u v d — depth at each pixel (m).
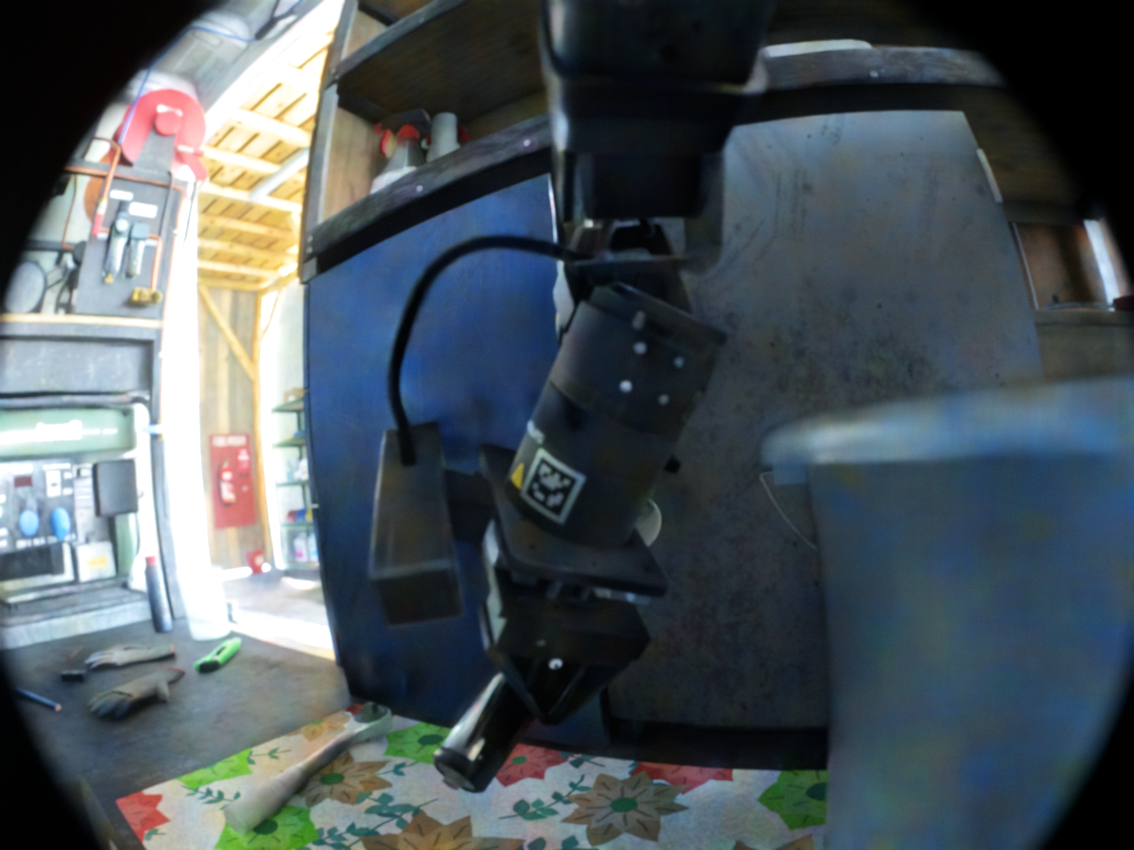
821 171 0.347
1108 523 0.070
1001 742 0.094
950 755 0.109
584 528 0.224
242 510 5.492
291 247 4.859
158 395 1.034
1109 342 0.298
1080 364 0.322
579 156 0.203
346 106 0.648
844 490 0.153
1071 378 0.330
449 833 0.343
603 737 0.474
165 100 0.893
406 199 0.532
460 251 0.189
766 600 0.401
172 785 0.347
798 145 0.352
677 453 0.426
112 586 1.184
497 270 0.488
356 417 0.586
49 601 0.935
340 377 0.596
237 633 0.938
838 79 0.319
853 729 0.158
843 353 0.360
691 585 0.428
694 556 0.425
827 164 0.344
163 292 1.021
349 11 0.597
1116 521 0.068
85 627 0.846
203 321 4.987
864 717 0.150
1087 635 0.075
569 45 0.106
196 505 1.603
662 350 0.195
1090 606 0.074
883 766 0.137
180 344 1.534
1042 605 0.086
